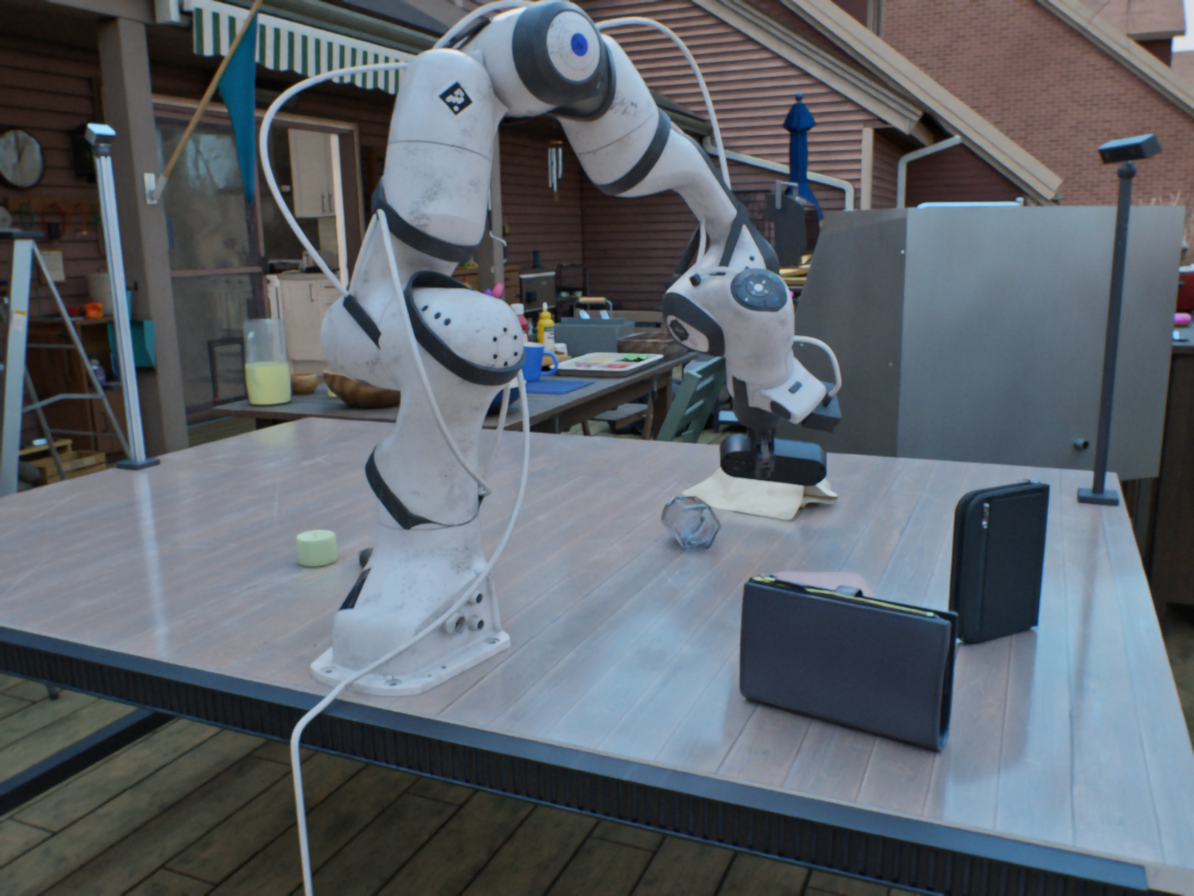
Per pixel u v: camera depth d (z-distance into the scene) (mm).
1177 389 2734
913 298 2300
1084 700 933
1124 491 3635
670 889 1824
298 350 8867
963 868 719
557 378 3142
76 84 5610
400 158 998
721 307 1225
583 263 12219
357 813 2088
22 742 2409
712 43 11061
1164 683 963
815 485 1587
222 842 1992
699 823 802
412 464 1022
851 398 2556
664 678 1001
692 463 1936
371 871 1892
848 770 822
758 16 10754
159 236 4371
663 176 1180
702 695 962
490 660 1053
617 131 1132
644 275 11948
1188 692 2540
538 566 1350
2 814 1773
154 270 4359
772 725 900
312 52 4931
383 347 1004
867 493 1688
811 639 885
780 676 908
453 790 2169
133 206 4271
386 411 2610
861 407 2512
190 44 5599
